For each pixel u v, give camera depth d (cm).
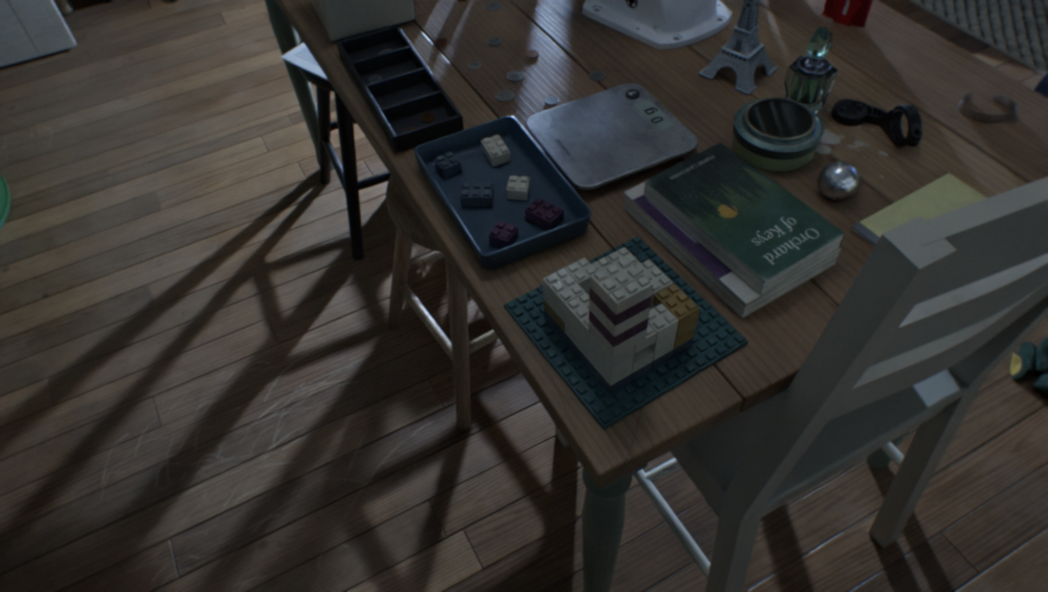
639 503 140.2
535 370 71.4
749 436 97.3
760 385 69.2
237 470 148.7
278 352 166.8
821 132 86.8
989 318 76.8
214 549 138.5
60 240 193.2
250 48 247.5
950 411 105.0
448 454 148.6
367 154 209.4
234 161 210.3
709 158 83.0
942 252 50.9
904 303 54.6
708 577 108.1
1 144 220.5
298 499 144.1
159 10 266.3
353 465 148.1
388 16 109.9
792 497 98.6
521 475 145.0
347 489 144.9
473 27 110.9
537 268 79.7
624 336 63.1
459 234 83.5
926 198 82.8
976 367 97.7
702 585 130.2
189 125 222.0
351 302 175.0
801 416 69.9
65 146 218.4
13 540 141.6
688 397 68.7
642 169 86.7
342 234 189.7
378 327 169.9
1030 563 129.9
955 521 135.3
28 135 222.7
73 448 153.7
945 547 132.4
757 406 100.1
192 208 198.6
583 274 70.3
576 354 71.6
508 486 143.7
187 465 149.9
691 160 82.9
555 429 148.9
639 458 65.8
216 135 218.2
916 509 137.0
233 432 154.2
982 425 147.2
